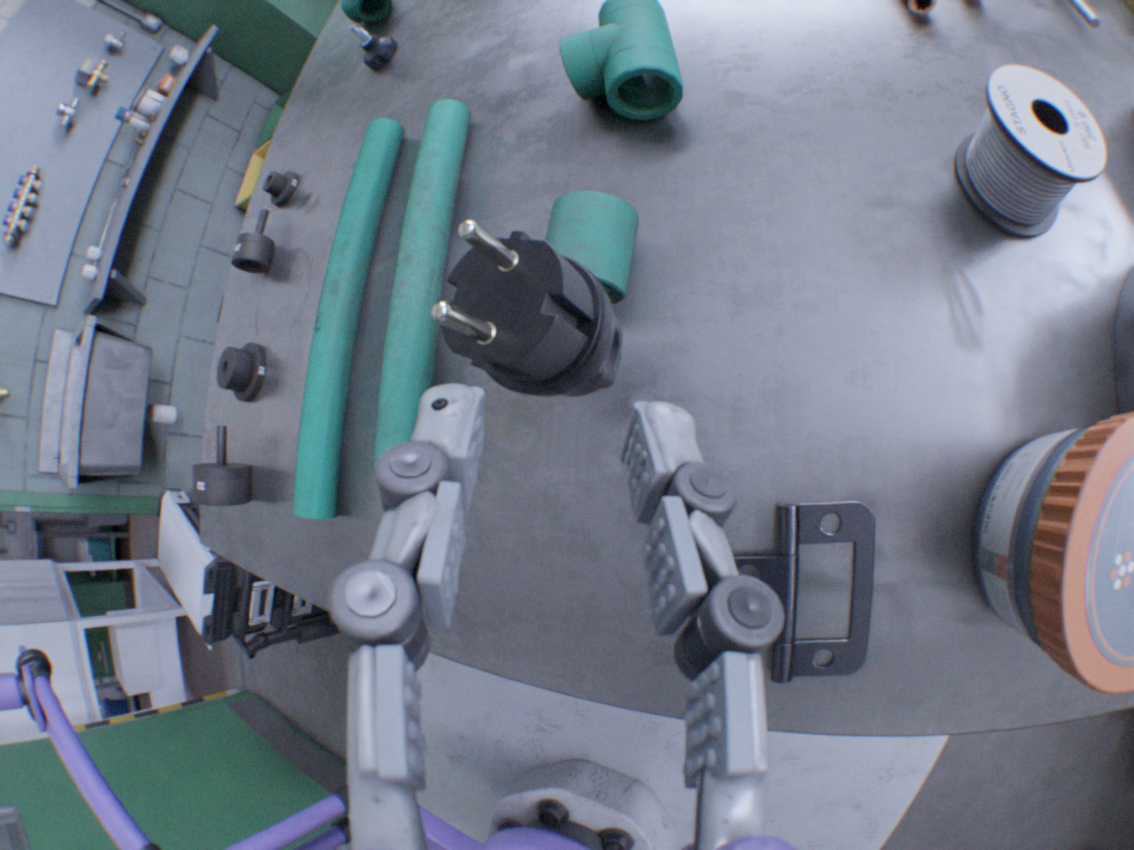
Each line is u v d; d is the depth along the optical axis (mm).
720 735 50
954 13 115
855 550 134
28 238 743
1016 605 83
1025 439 110
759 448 153
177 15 927
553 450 185
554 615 178
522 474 189
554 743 316
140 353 1027
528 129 208
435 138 203
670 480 87
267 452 271
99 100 829
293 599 903
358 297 231
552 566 180
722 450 158
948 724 109
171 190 1266
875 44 136
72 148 802
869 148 140
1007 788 545
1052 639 64
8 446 769
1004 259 116
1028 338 111
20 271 742
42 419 895
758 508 151
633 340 175
